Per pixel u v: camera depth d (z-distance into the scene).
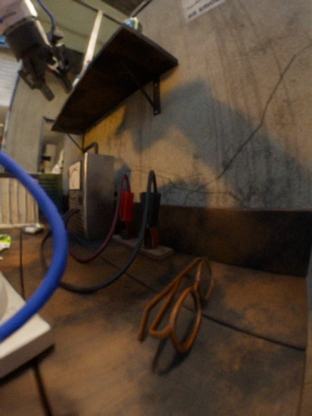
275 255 0.172
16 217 0.399
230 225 0.224
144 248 0.285
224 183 0.272
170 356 0.077
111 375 0.060
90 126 0.730
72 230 0.437
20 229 0.384
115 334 0.097
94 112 0.592
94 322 0.108
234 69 0.248
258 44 0.207
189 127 0.327
